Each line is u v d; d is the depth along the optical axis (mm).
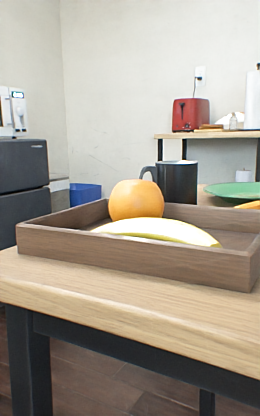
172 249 352
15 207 1974
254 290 335
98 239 389
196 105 2188
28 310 419
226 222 512
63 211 505
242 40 2302
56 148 2999
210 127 2099
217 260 334
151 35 2580
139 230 423
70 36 2904
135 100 2725
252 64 2297
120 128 2829
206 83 2451
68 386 1413
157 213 495
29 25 2678
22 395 444
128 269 379
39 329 422
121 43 2701
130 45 2670
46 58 2835
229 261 329
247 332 267
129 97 2745
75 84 2960
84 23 2823
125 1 2631
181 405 1310
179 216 541
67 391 1387
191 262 346
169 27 2509
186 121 2207
